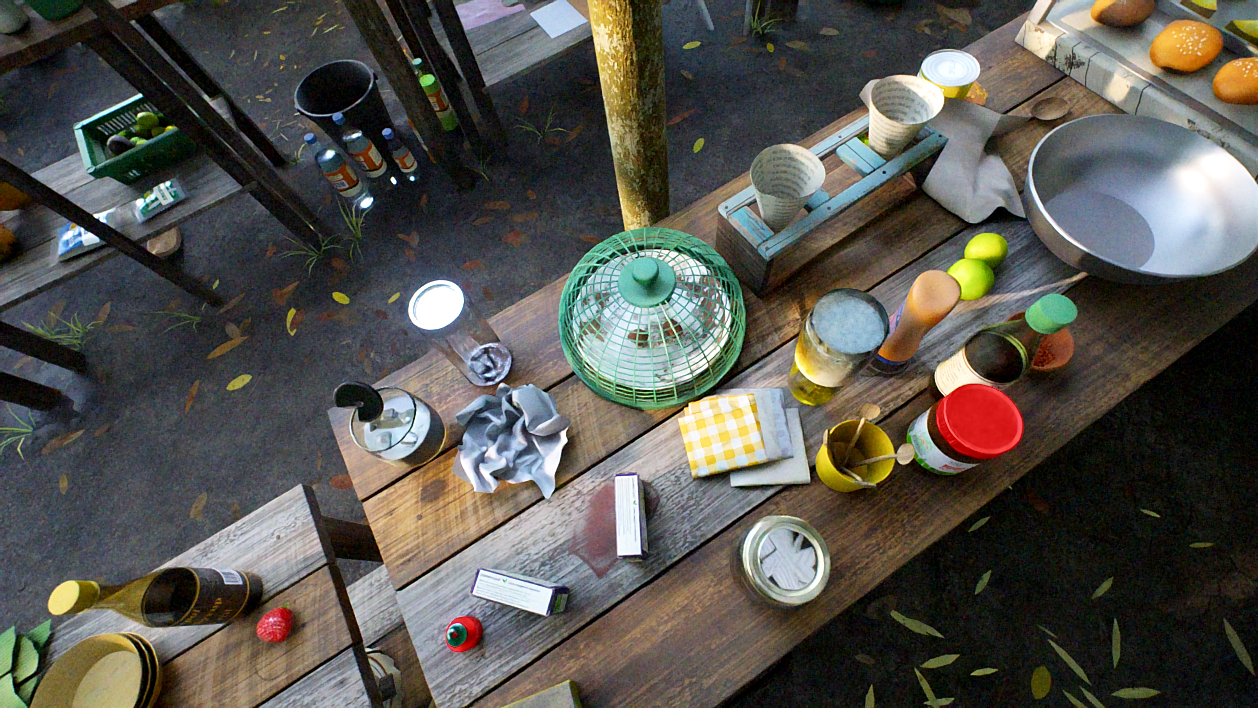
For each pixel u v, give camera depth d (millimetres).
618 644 572
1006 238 738
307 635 715
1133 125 704
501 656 577
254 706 686
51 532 1585
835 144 701
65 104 2450
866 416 563
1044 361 648
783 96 2064
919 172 744
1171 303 677
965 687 1227
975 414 520
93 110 2413
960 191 758
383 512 655
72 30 1189
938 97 646
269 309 1857
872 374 673
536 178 2001
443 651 584
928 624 1286
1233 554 1290
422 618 600
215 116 1436
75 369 1813
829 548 593
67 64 2581
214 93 1854
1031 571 1314
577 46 1909
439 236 1926
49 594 1508
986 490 604
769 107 2046
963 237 744
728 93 2097
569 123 2107
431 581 616
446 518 645
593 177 1975
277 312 1849
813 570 466
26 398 1686
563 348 708
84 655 690
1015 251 728
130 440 1690
